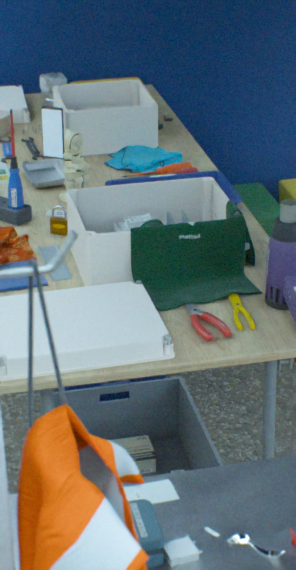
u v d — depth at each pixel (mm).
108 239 2410
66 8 3719
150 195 2680
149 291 2427
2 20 3692
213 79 3957
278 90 4046
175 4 3816
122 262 2443
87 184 2890
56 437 904
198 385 3578
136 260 2433
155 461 3137
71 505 900
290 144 4180
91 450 991
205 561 1813
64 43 3779
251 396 3516
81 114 3145
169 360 2198
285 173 4230
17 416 3426
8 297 2343
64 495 897
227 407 3462
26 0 3671
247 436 3321
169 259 2453
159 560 1795
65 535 894
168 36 3873
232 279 2495
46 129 3157
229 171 4142
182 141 3302
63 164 3076
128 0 3795
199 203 2718
